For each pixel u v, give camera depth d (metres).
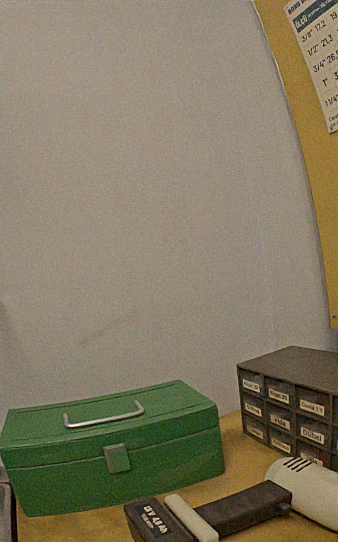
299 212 0.688
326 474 0.325
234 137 0.828
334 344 0.623
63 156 0.665
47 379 0.607
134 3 0.769
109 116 0.710
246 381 0.605
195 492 0.441
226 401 0.744
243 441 0.588
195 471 0.468
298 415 0.477
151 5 0.788
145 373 0.681
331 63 0.477
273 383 0.559
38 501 0.384
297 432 0.474
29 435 0.427
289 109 0.601
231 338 0.764
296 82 0.569
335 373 0.465
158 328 0.703
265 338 0.800
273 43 0.598
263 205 0.799
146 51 0.763
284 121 0.685
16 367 0.588
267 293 0.814
